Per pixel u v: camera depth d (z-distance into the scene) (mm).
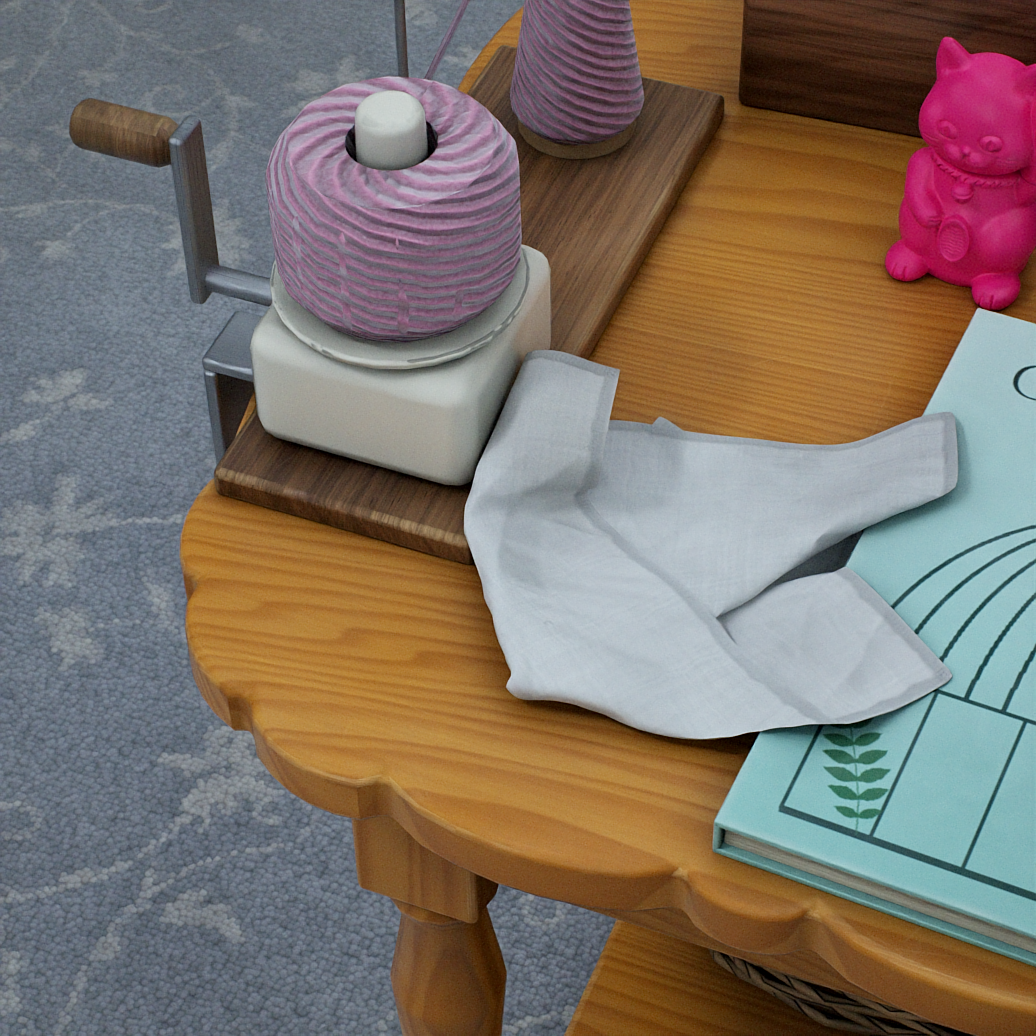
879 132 1079
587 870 830
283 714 872
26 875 1444
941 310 1004
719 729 851
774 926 818
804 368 983
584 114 1033
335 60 1948
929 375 980
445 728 867
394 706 874
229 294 951
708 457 945
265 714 873
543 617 876
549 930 1414
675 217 1044
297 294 889
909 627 869
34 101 1919
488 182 864
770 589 893
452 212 856
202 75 1938
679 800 845
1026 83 951
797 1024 1175
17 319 1757
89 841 1459
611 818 841
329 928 1417
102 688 1535
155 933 1416
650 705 857
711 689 864
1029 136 957
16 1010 1384
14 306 1766
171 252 1801
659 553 911
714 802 845
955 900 798
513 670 861
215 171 1861
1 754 1502
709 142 1075
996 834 814
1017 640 869
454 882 947
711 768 854
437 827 847
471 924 996
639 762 856
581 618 879
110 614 1574
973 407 945
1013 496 914
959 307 1005
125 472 1656
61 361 1728
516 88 1045
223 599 908
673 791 848
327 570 917
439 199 854
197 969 1400
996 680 857
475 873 854
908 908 812
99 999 1388
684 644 876
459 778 853
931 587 885
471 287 878
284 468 934
